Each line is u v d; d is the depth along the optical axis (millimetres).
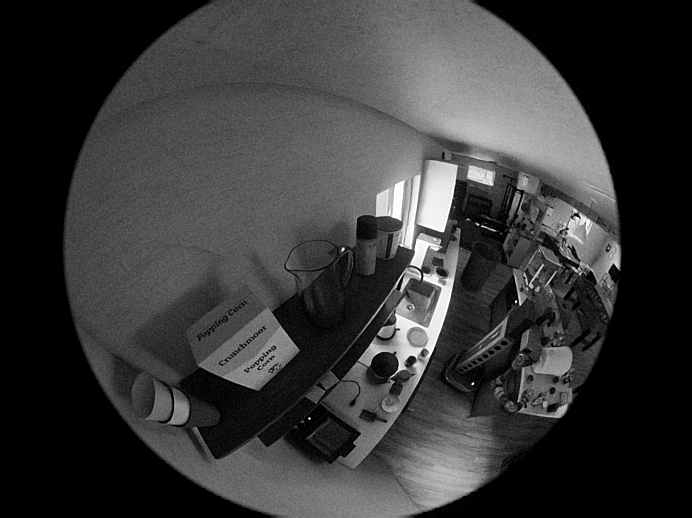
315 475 181
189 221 198
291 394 238
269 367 250
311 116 310
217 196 228
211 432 110
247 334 193
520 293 1127
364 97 352
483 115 270
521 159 717
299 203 392
